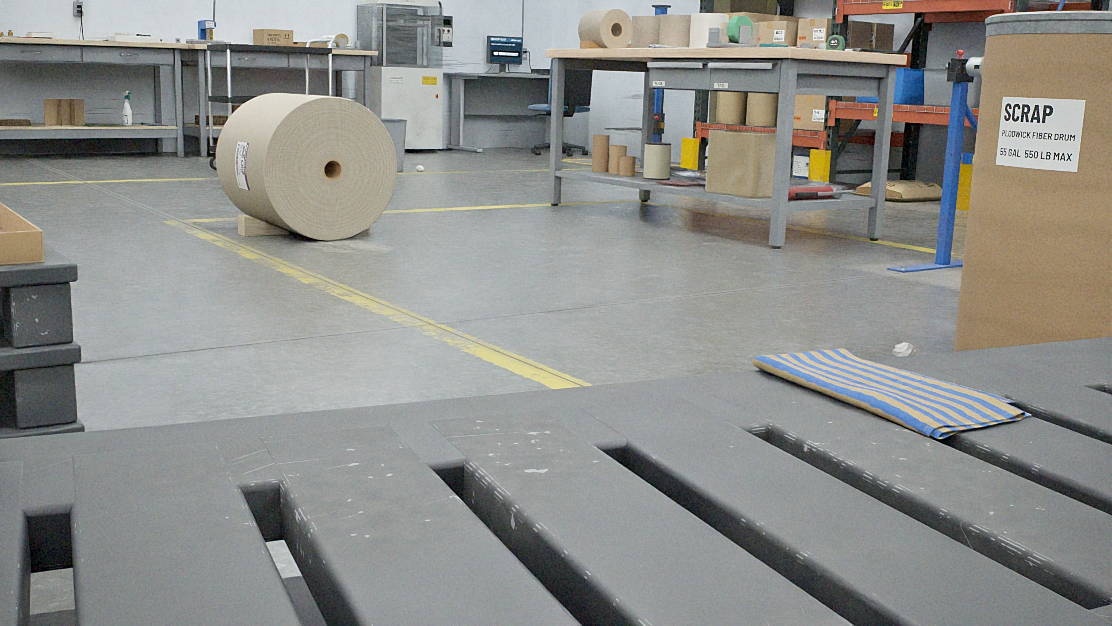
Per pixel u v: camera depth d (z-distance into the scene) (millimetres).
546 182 7647
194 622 487
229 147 4782
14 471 660
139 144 9344
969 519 633
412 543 578
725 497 657
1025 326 2432
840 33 7154
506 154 10374
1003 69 2440
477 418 795
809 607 520
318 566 569
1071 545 600
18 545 559
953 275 4286
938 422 793
